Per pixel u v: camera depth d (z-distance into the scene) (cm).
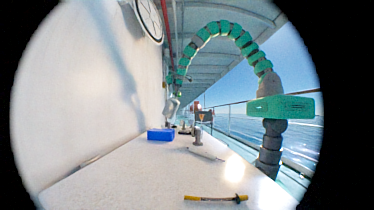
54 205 5.9
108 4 22.8
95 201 10.5
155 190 15.0
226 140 225.4
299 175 39.9
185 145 39.5
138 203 11.8
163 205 11.7
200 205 11.2
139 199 12.7
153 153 31.8
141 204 11.7
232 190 12.9
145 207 11.2
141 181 17.3
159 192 14.5
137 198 12.8
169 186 16.0
